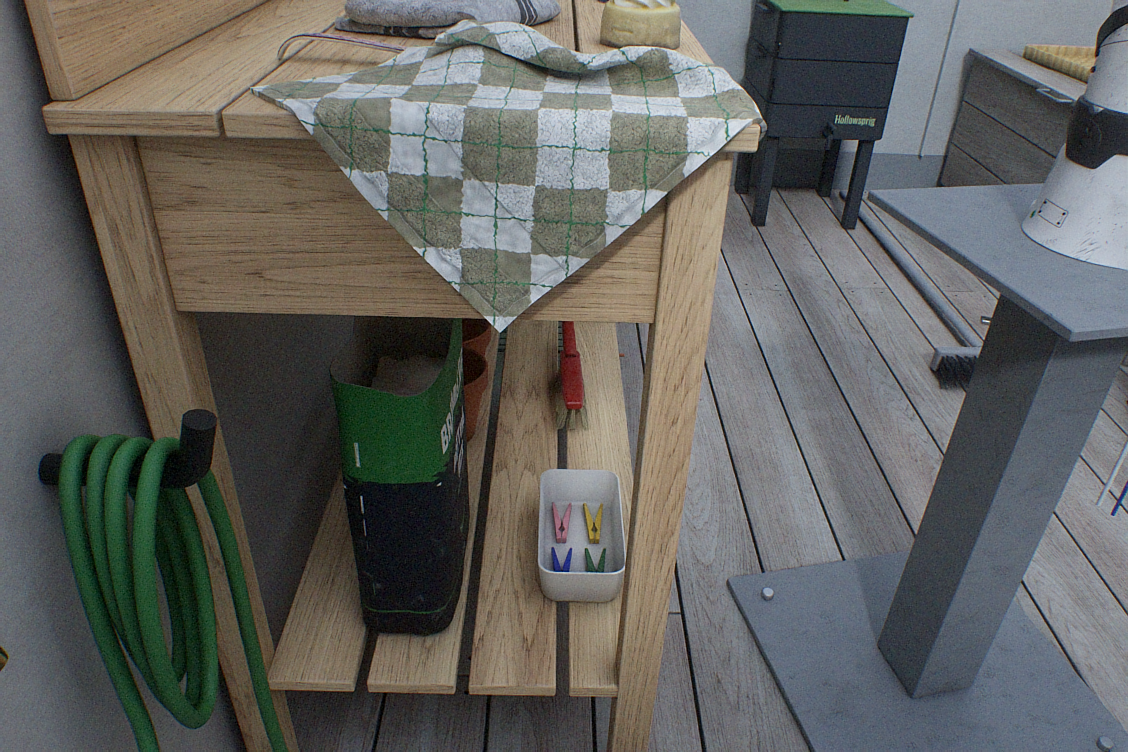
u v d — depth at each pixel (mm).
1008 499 977
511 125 575
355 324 930
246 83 640
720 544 1450
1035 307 726
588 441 1329
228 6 855
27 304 580
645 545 817
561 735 1125
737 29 2752
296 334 1217
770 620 1290
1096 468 1667
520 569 1088
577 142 579
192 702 719
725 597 1346
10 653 565
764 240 2610
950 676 1163
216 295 678
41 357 599
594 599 1036
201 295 678
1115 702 1191
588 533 1136
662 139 577
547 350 1565
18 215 567
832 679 1199
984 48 2784
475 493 1213
